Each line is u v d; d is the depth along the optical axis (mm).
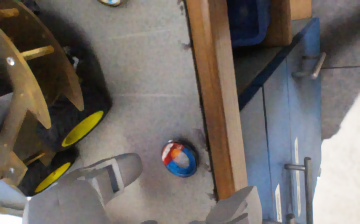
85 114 251
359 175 1130
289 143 572
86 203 129
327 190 1215
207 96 238
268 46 613
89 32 271
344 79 1027
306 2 896
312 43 797
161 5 227
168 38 235
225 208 151
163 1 225
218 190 272
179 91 249
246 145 354
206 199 283
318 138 974
